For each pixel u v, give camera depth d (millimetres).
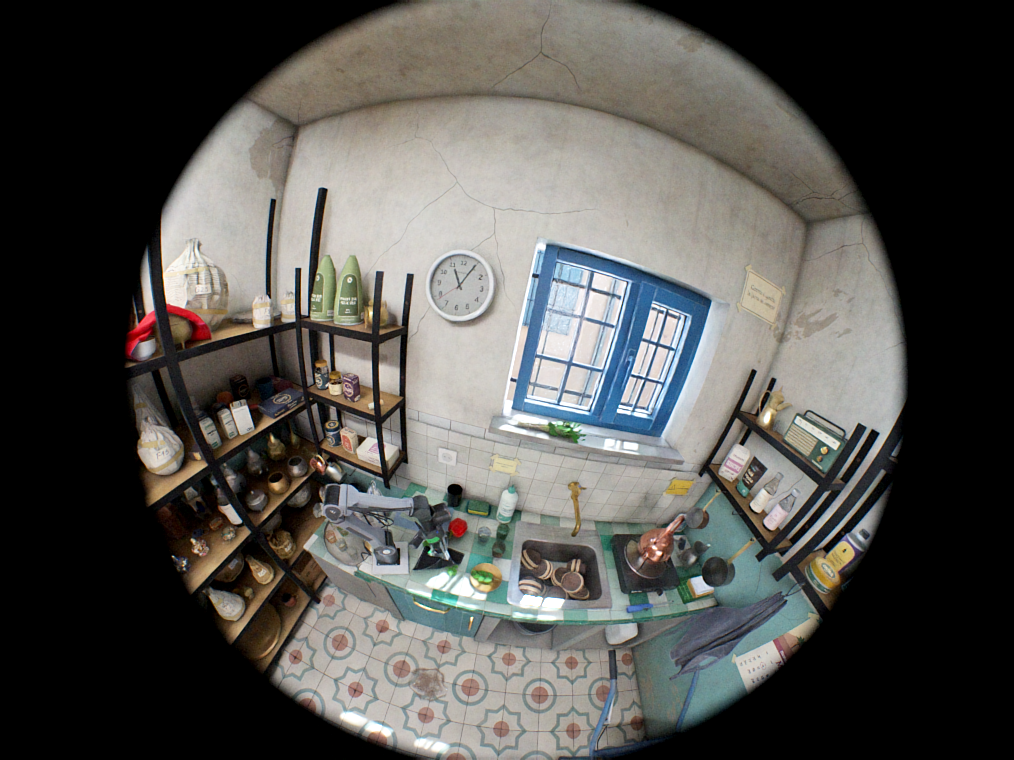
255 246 629
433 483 1093
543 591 770
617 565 811
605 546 943
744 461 734
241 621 348
